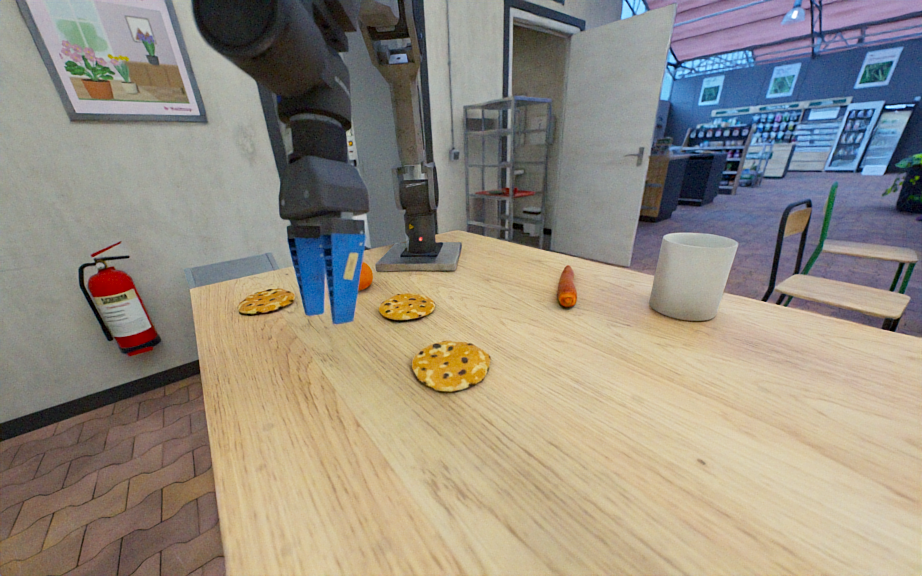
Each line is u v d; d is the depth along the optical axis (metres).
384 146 2.592
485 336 0.420
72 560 1.020
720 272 0.403
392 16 0.431
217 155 1.660
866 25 9.358
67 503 1.194
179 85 1.500
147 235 1.584
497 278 0.606
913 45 8.841
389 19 0.431
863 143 9.657
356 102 2.719
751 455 0.247
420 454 0.260
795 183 8.290
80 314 1.519
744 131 6.720
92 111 1.364
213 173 1.671
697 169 5.795
